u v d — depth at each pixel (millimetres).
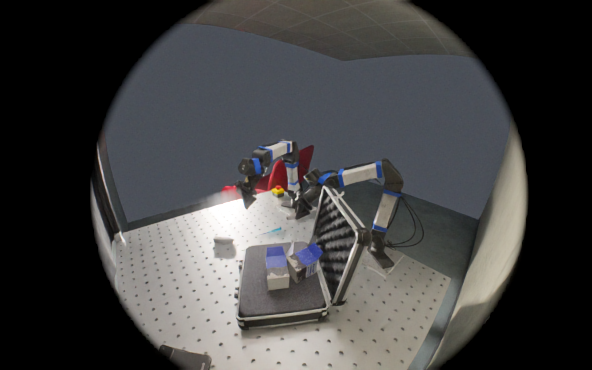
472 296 1073
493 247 1145
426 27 1930
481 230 2159
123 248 806
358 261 504
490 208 2128
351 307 651
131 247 823
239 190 812
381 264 823
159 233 957
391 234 2579
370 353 504
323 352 507
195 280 707
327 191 711
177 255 824
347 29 2425
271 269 605
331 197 664
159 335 484
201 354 455
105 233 752
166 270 732
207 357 451
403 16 1794
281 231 1049
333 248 630
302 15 2083
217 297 650
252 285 626
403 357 487
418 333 555
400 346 520
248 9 1895
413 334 553
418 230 2695
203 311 593
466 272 1830
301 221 1153
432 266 2023
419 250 2280
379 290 721
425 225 2829
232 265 800
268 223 1114
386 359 485
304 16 2109
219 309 608
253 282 637
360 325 588
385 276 774
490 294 729
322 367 468
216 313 593
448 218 3059
